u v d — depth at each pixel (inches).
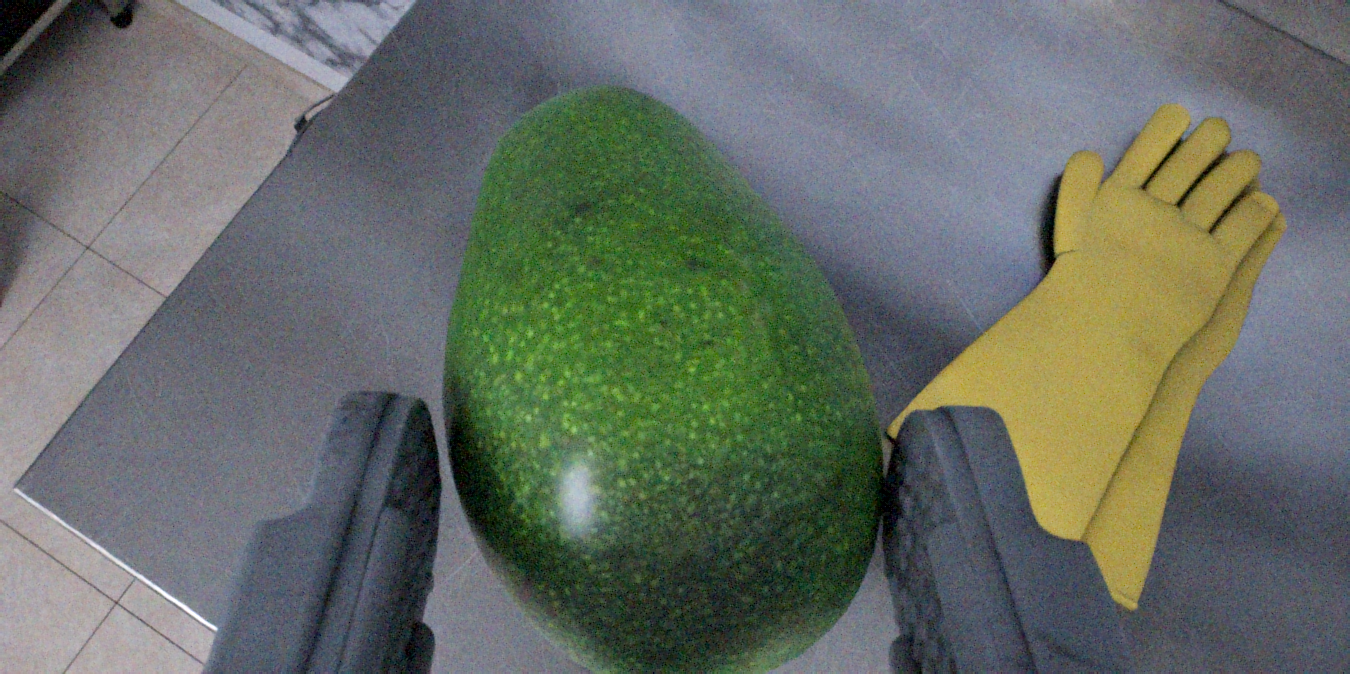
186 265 60.50
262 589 3.90
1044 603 3.87
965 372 20.56
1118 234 21.48
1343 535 20.33
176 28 65.40
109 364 58.58
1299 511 20.46
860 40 23.54
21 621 54.21
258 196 22.03
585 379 4.52
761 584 4.57
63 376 58.31
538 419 4.59
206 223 61.34
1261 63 23.64
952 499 4.35
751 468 4.45
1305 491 20.58
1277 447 20.85
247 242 21.70
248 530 19.89
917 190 22.41
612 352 4.52
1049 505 19.74
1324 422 21.03
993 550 4.12
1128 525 20.13
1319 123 23.19
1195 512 20.40
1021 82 23.31
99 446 20.32
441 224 21.92
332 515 4.18
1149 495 20.30
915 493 4.83
